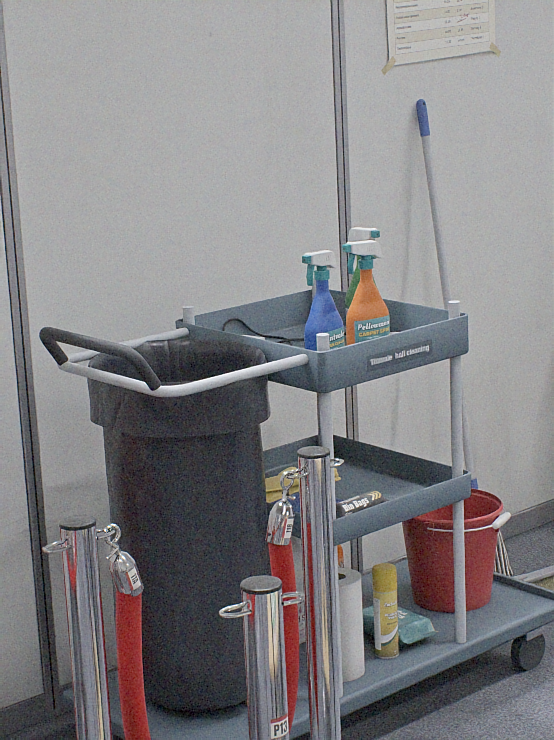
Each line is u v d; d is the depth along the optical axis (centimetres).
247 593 205.1
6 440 377.7
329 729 268.8
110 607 405.4
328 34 423.2
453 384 374.3
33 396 380.2
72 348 385.8
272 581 206.8
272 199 419.4
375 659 382.9
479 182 469.8
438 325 364.8
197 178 402.4
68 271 381.7
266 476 401.9
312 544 261.0
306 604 264.6
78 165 379.0
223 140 405.9
